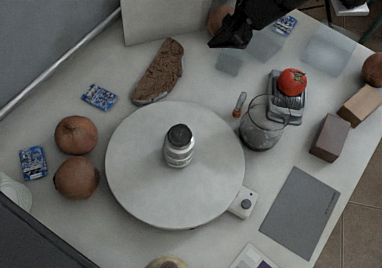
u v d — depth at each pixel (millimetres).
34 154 693
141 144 682
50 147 709
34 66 687
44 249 284
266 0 582
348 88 824
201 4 793
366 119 791
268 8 586
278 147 746
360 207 1448
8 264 277
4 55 610
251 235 663
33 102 750
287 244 658
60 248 285
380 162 1543
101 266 621
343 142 721
